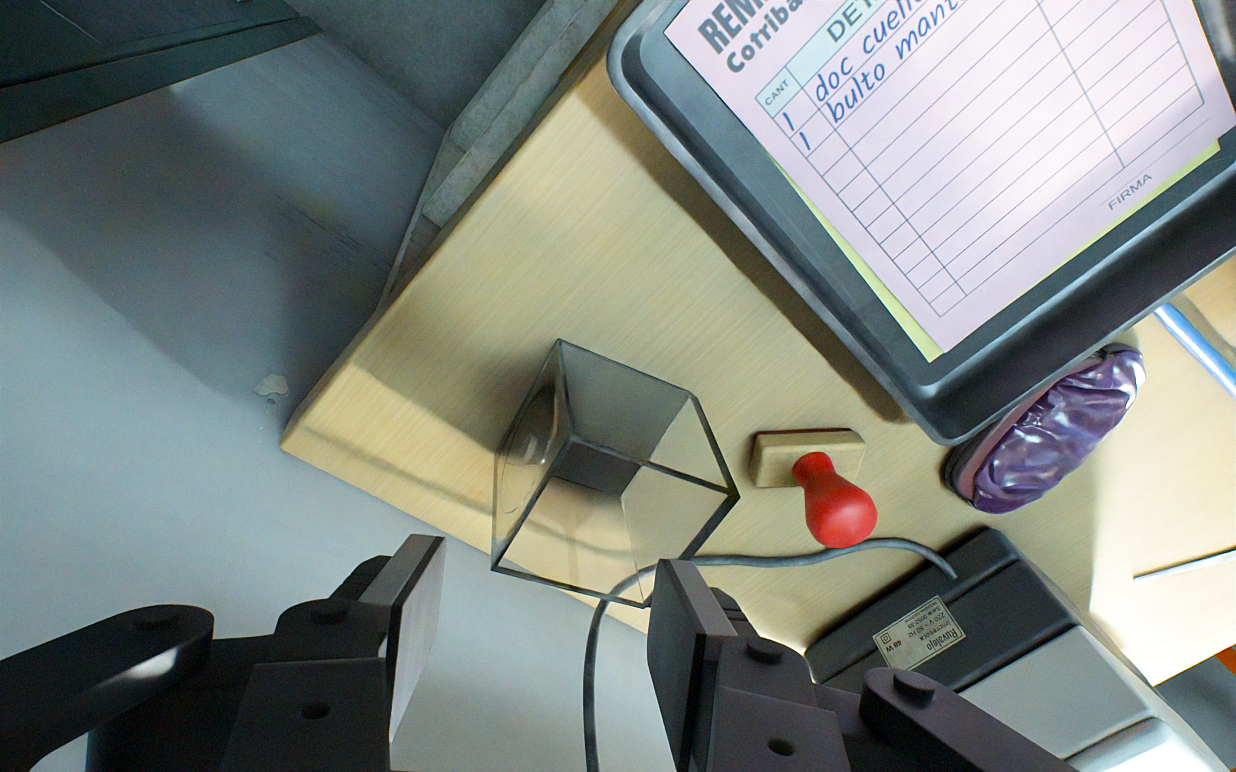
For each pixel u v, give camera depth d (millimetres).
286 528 288
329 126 658
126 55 479
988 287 305
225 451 293
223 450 293
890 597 422
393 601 93
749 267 291
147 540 241
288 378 356
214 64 567
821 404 340
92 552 224
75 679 64
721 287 294
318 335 403
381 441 318
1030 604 359
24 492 222
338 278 467
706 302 298
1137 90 262
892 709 79
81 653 68
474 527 357
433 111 970
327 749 51
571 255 277
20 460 228
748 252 287
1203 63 259
